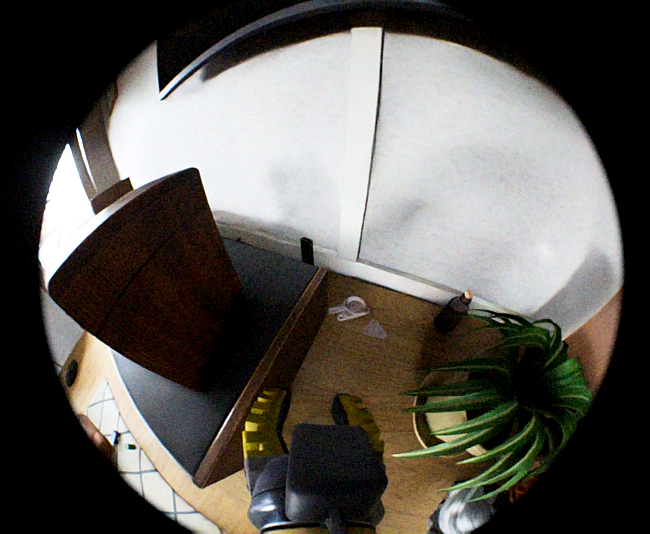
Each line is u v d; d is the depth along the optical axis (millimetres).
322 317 266
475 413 107
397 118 164
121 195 359
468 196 190
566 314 172
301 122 210
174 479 230
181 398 97
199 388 104
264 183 316
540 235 152
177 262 92
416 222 256
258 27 64
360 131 183
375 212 275
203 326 122
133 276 57
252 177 315
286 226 374
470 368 98
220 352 137
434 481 103
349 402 108
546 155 84
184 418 85
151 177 472
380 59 103
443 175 190
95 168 429
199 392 106
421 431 159
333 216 313
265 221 389
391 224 278
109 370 473
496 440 78
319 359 249
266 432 62
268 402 91
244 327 159
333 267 378
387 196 248
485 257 232
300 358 214
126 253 51
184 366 93
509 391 80
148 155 379
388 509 83
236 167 309
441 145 164
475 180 171
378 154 210
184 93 187
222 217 445
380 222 284
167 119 247
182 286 99
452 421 105
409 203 241
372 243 319
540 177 108
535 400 62
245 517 205
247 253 240
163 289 80
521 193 140
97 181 501
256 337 153
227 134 256
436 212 230
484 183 166
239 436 97
